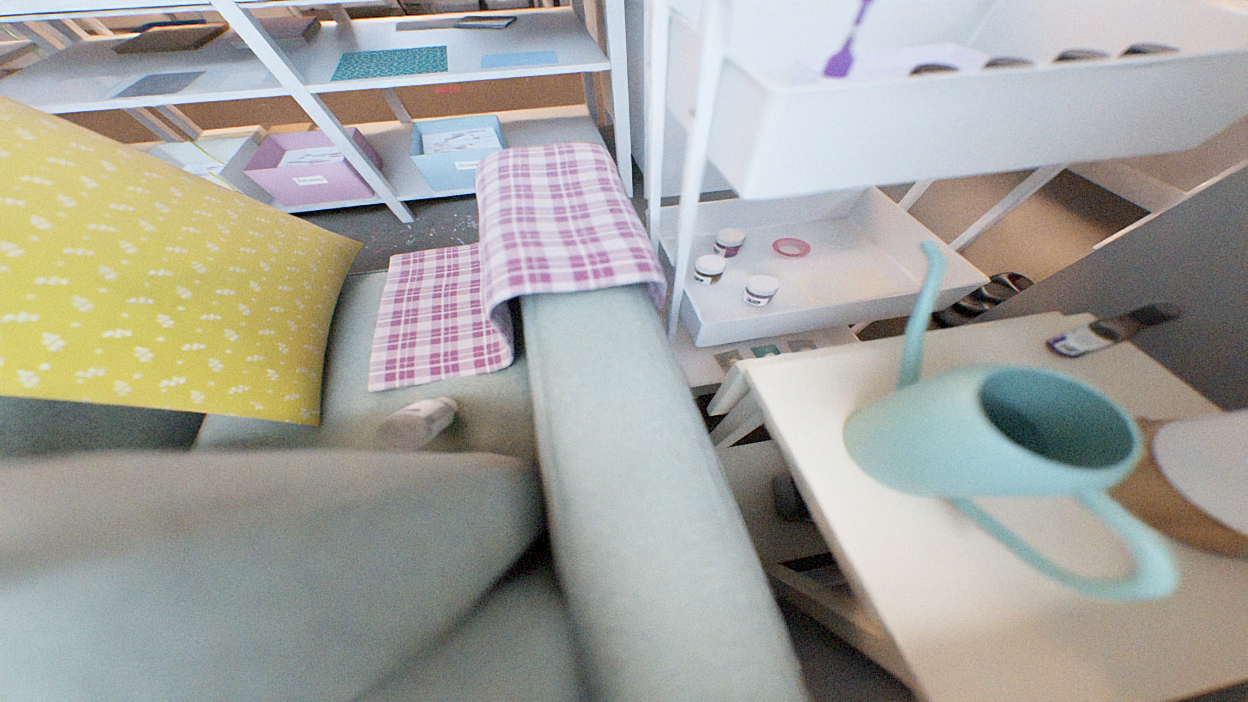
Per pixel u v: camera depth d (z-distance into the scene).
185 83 0.946
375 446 0.421
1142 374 0.337
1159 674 0.215
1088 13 0.343
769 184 0.259
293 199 1.216
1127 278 0.441
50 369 0.292
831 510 0.271
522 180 0.436
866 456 0.272
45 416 0.349
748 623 0.199
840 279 0.604
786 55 0.417
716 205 0.618
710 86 0.252
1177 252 0.399
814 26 0.395
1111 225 1.294
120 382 0.320
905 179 0.278
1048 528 0.262
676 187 1.408
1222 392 0.396
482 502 0.186
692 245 0.663
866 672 0.338
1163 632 0.227
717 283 0.603
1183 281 0.401
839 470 0.289
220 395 0.369
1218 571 0.245
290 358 0.425
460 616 0.148
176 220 0.387
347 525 0.101
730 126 0.257
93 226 0.332
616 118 1.139
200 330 0.362
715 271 0.560
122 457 0.106
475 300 0.551
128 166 0.386
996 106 0.231
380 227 1.348
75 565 0.057
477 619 0.155
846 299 0.577
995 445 0.185
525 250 0.354
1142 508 0.253
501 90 2.120
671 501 0.232
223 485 0.099
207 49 1.119
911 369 0.283
